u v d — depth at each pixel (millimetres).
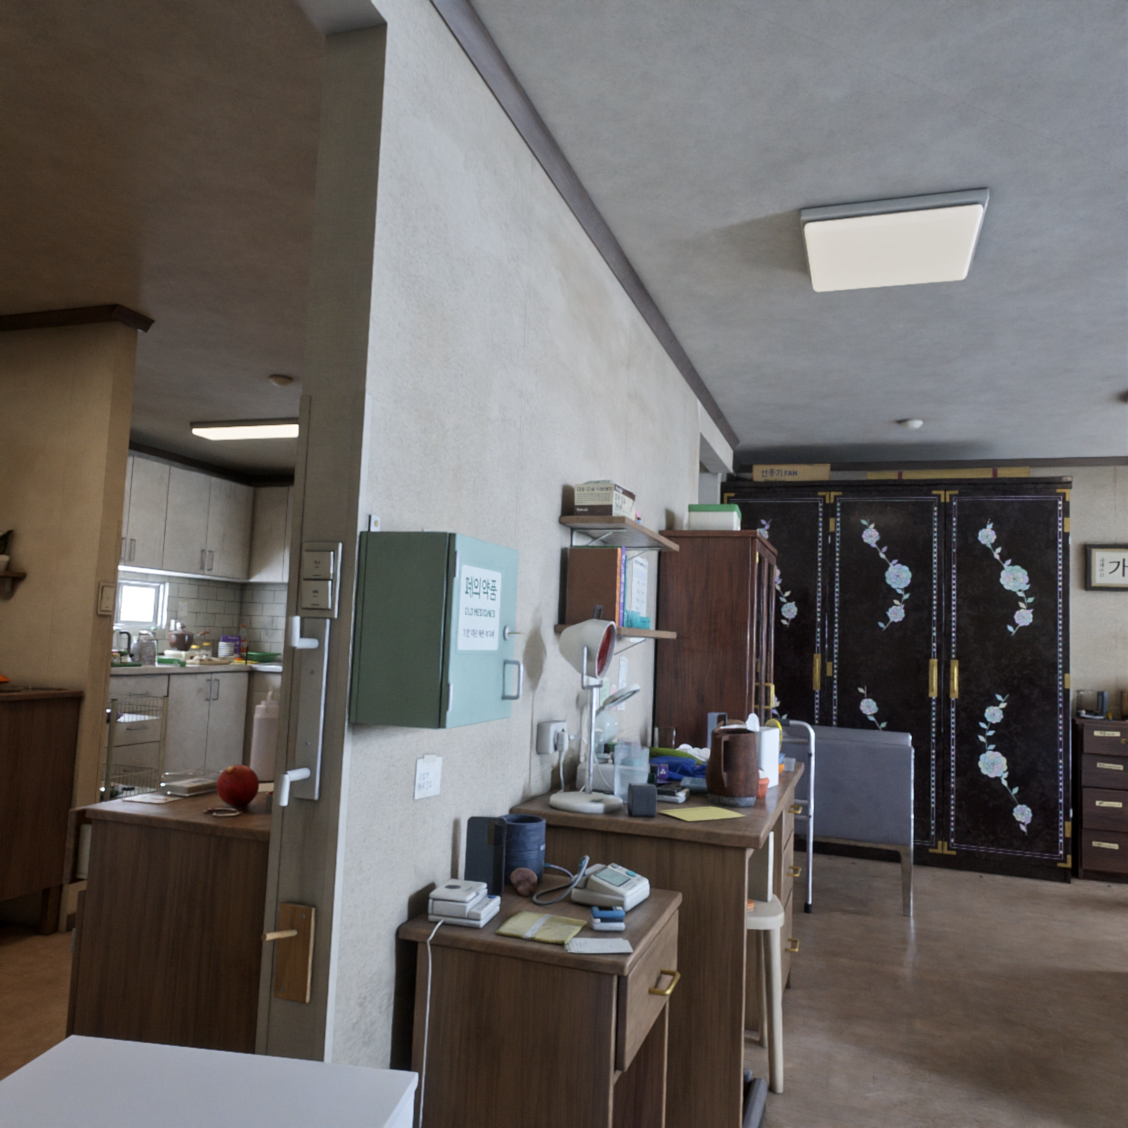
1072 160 2132
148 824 1506
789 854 2898
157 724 5477
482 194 1848
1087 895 4359
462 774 1797
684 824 1925
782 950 2698
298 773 1368
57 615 3385
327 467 1444
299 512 1452
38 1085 1035
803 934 3567
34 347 3547
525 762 2127
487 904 1598
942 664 4828
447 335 1706
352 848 1416
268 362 4037
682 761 2645
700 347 3578
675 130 2074
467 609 1405
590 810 1998
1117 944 3624
